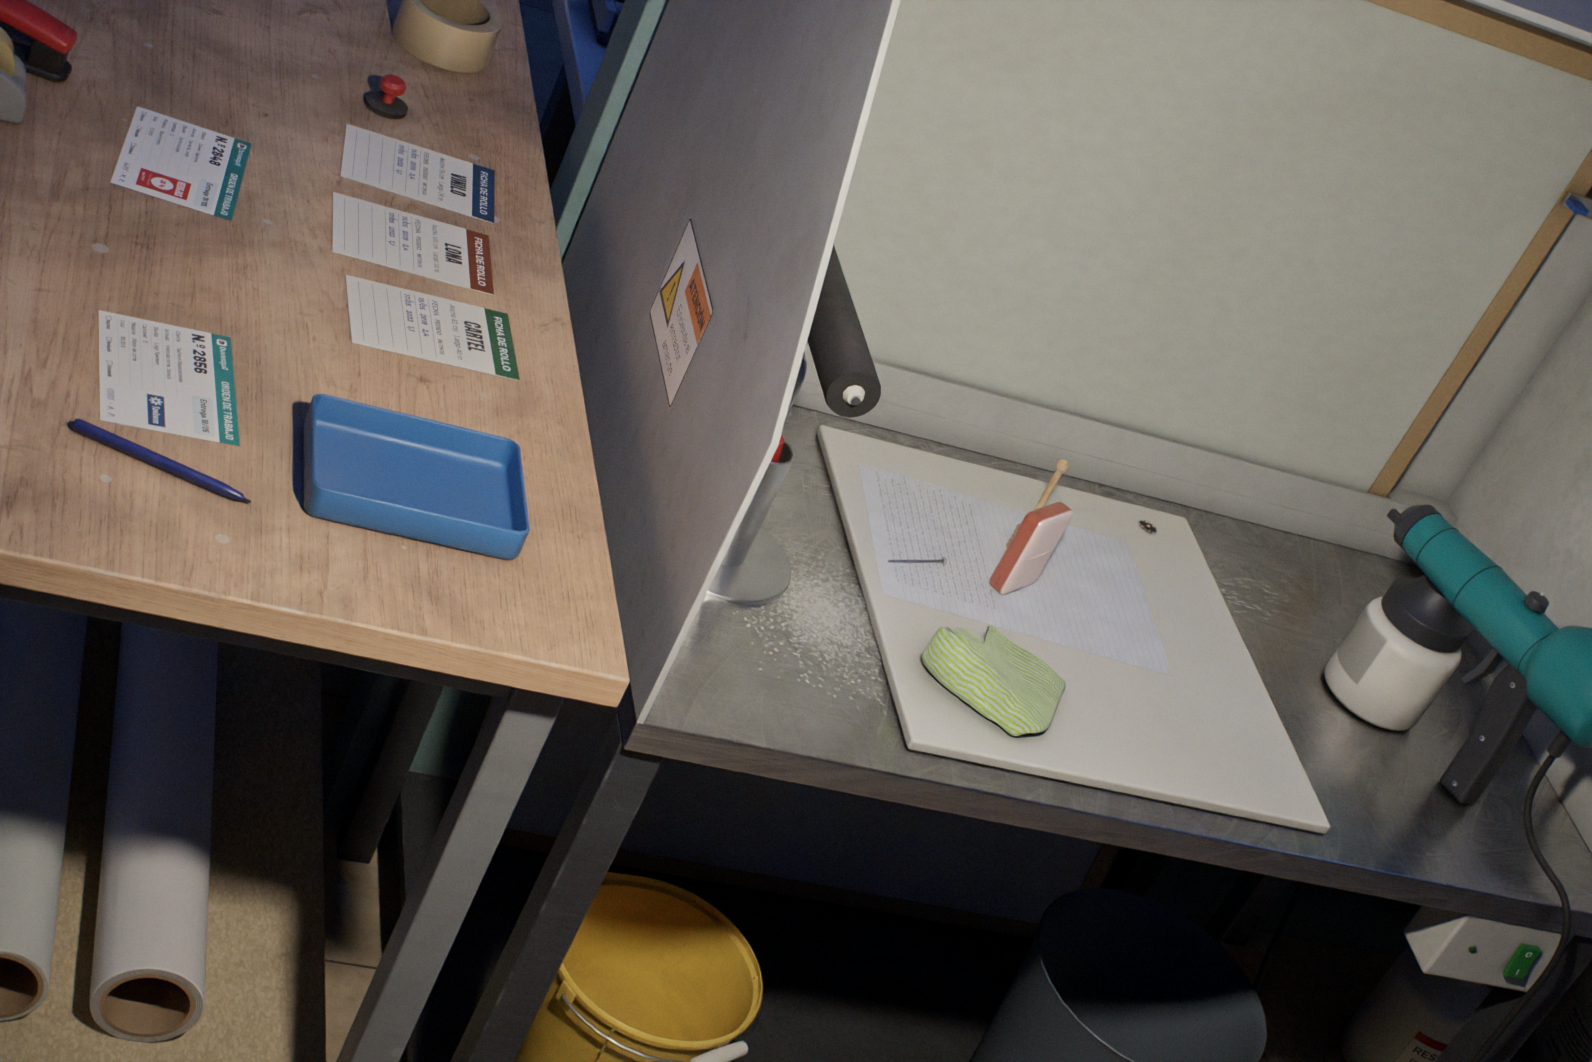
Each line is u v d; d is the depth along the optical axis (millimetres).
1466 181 2388
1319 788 2241
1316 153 2339
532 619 1830
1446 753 2384
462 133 2408
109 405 1829
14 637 2474
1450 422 2609
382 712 2790
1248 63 2266
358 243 2159
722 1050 2365
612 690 1822
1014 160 2288
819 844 2867
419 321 2097
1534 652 2221
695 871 2843
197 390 1889
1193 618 2370
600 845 2005
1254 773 2193
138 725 2442
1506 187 2401
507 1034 2129
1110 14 2210
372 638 1754
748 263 1905
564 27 2687
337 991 2661
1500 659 2293
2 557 1657
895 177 2278
